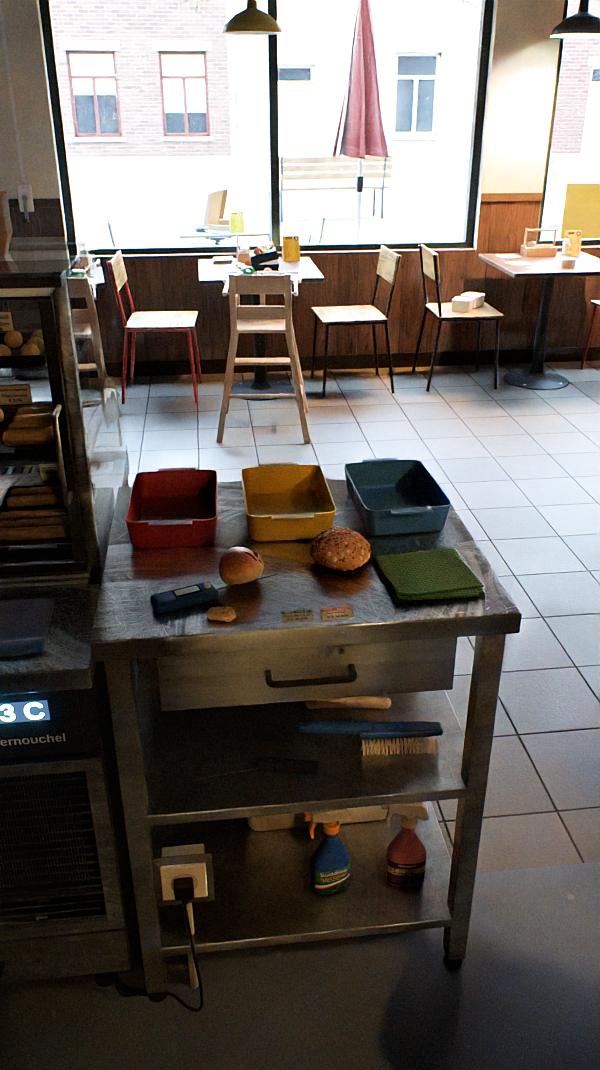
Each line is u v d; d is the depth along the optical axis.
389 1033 1.697
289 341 4.436
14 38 4.762
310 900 1.786
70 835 1.637
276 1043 1.679
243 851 1.902
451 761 1.653
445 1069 1.634
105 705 1.508
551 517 3.781
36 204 5.142
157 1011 1.738
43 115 4.947
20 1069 1.634
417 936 1.893
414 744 1.661
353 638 1.383
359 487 1.836
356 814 1.958
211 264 5.184
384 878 1.837
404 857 1.774
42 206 5.151
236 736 1.718
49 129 4.983
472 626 1.400
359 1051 1.665
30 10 4.713
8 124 4.946
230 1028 1.706
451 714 1.779
